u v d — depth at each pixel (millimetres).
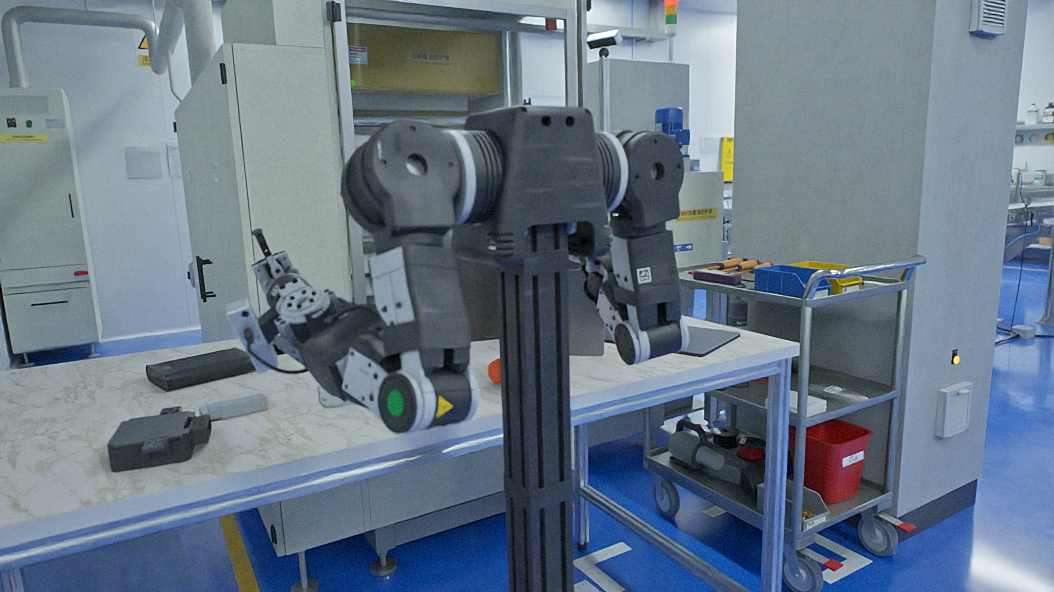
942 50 1820
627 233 829
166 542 2227
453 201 693
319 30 1689
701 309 5594
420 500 2027
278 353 1381
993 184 2059
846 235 2080
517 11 1934
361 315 727
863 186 2013
